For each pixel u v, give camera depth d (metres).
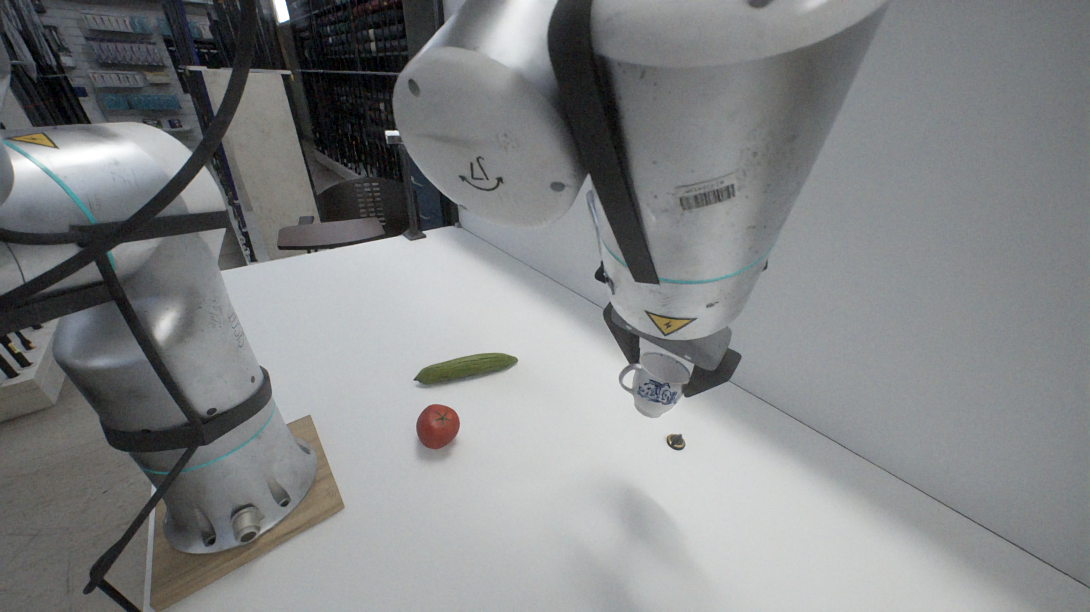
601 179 0.150
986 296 0.435
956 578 0.442
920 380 0.503
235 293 0.936
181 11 1.857
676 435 0.599
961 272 0.444
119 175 0.277
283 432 0.461
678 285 0.192
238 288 0.958
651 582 0.426
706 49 0.098
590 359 0.767
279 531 0.440
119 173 0.277
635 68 0.110
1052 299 0.399
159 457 0.358
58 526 1.161
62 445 1.406
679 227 0.155
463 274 1.078
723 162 0.125
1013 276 0.415
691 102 0.110
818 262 0.554
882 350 0.526
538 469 0.544
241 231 2.576
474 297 0.966
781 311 0.615
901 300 0.494
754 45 0.095
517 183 0.180
